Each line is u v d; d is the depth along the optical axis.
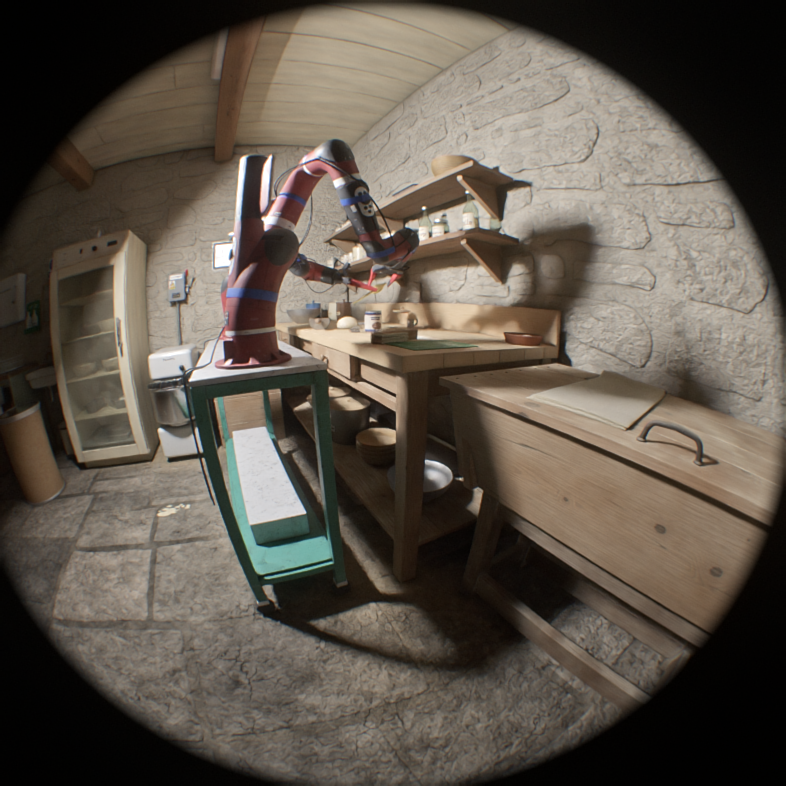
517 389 0.673
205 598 0.885
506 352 0.928
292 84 1.166
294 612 0.897
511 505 0.708
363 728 0.446
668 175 0.429
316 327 1.641
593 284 0.878
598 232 0.783
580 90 0.505
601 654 0.540
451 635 0.792
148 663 0.499
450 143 1.272
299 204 0.868
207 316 2.355
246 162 0.595
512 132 0.911
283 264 0.710
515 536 1.268
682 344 0.604
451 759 0.313
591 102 0.506
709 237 0.403
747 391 0.393
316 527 1.091
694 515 0.258
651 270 0.649
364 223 0.873
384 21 0.575
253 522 0.953
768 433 0.285
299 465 1.991
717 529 0.212
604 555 0.450
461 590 0.982
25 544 0.700
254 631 0.781
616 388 0.659
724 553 0.190
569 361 1.047
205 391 0.632
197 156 1.797
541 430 0.552
